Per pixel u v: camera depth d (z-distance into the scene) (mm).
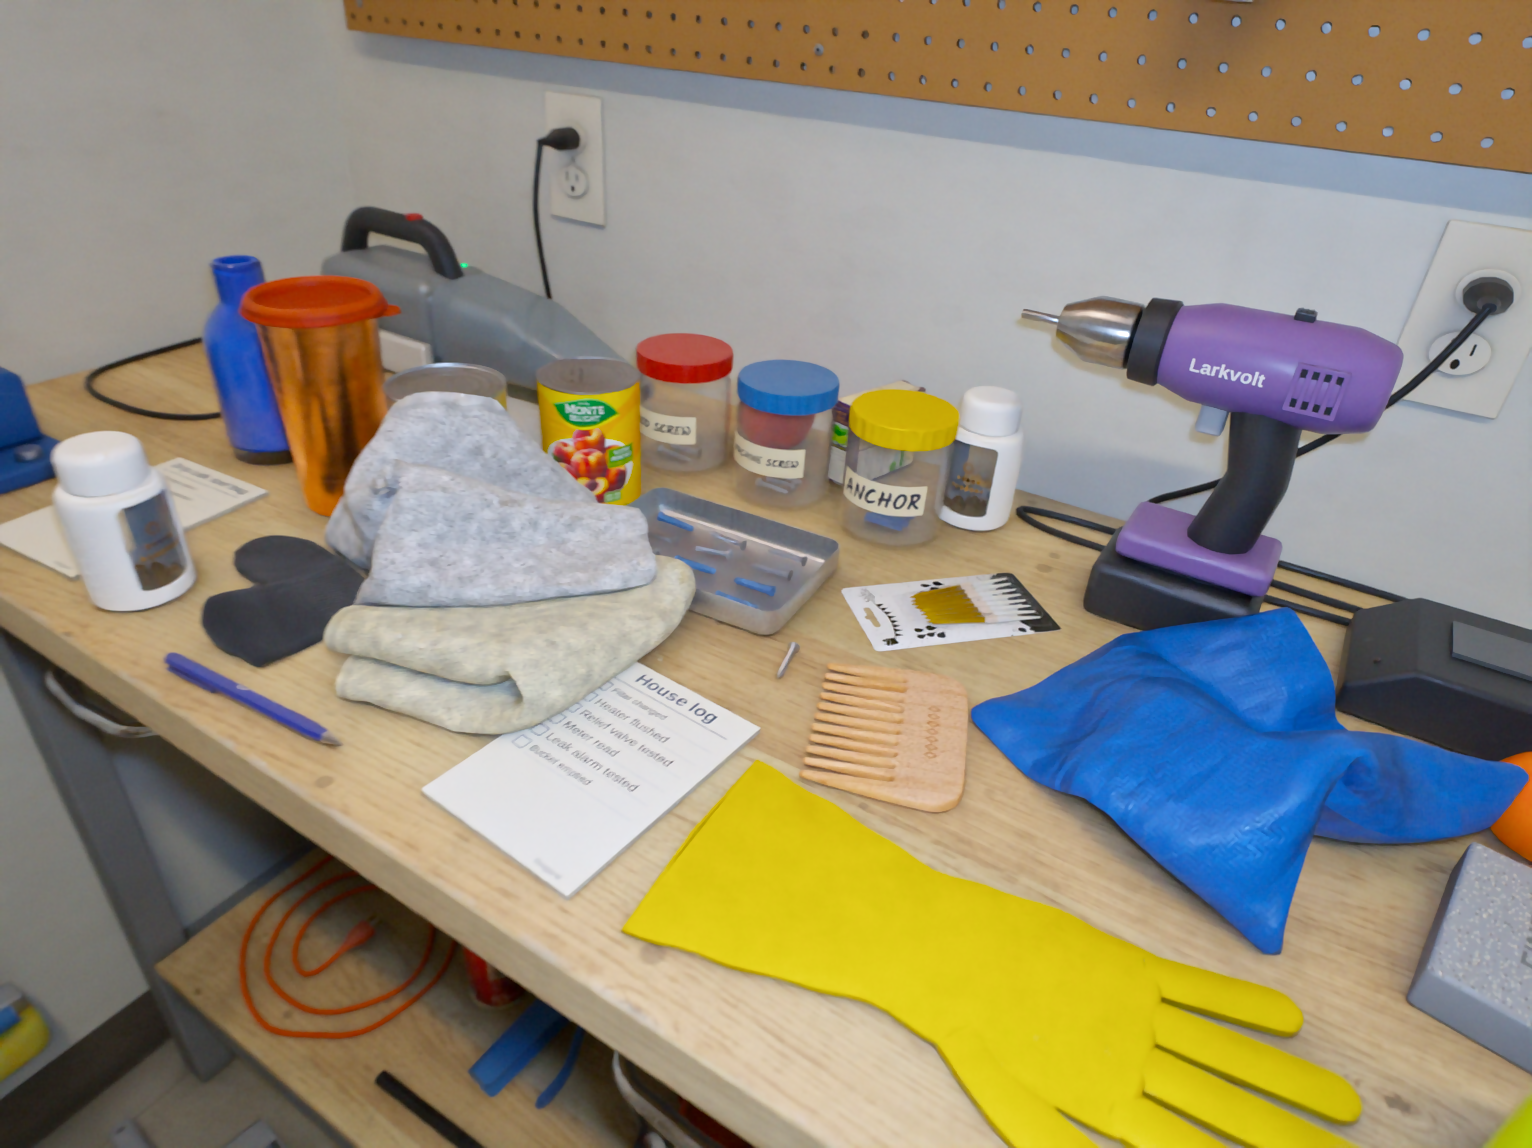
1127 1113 356
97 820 994
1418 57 550
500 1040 1026
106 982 1183
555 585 573
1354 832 462
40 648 612
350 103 1061
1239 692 569
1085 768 479
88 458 552
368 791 483
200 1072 1227
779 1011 393
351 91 1052
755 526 712
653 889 433
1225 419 584
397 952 1142
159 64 907
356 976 1112
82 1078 1195
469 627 536
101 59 866
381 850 456
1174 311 567
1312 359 526
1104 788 462
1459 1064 389
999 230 741
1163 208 673
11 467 722
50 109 846
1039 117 691
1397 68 557
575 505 618
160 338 989
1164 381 580
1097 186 690
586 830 464
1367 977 422
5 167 832
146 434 814
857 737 532
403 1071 1021
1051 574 701
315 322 623
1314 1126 357
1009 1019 385
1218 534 602
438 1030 1062
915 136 745
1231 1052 379
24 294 875
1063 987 399
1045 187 709
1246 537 598
